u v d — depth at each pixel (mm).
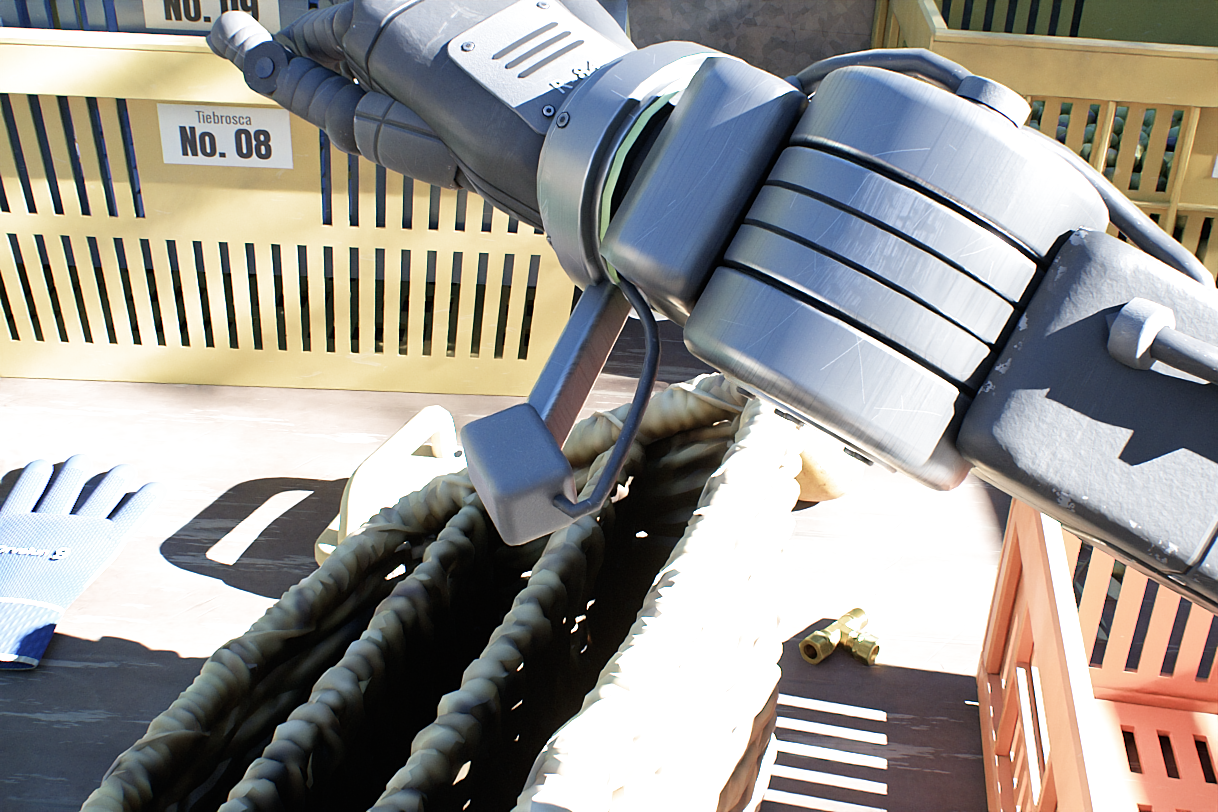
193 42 1026
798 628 960
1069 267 295
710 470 748
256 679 736
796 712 889
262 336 1171
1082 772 606
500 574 815
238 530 1022
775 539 693
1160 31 1407
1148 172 1120
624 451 326
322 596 761
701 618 543
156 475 1077
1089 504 293
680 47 357
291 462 1101
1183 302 291
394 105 393
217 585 968
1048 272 297
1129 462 292
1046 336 294
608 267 355
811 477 1053
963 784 843
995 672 876
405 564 817
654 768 524
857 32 1467
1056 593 710
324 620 772
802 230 300
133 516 1008
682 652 522
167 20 1040
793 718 884
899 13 1258
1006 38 1072
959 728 884
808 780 840
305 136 1078
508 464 325
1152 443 292
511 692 602
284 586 970
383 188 1112
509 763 626
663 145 332
